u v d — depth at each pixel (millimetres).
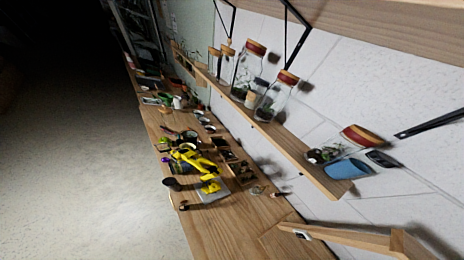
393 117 257
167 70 1553
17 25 2008
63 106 1517
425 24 143
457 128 205
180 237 1027
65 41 2694
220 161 694
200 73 628
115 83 2250
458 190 227
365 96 278
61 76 1877
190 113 936
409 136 247
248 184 648
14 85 1433
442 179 237
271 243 462
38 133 1201
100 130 1465
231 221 485
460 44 146
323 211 503
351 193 385
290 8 255
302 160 352
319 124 383
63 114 1440
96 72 2282
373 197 341
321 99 352
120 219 974
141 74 1162
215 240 422
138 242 919
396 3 136
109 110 1738
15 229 768
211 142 771
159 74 1319
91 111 1614
